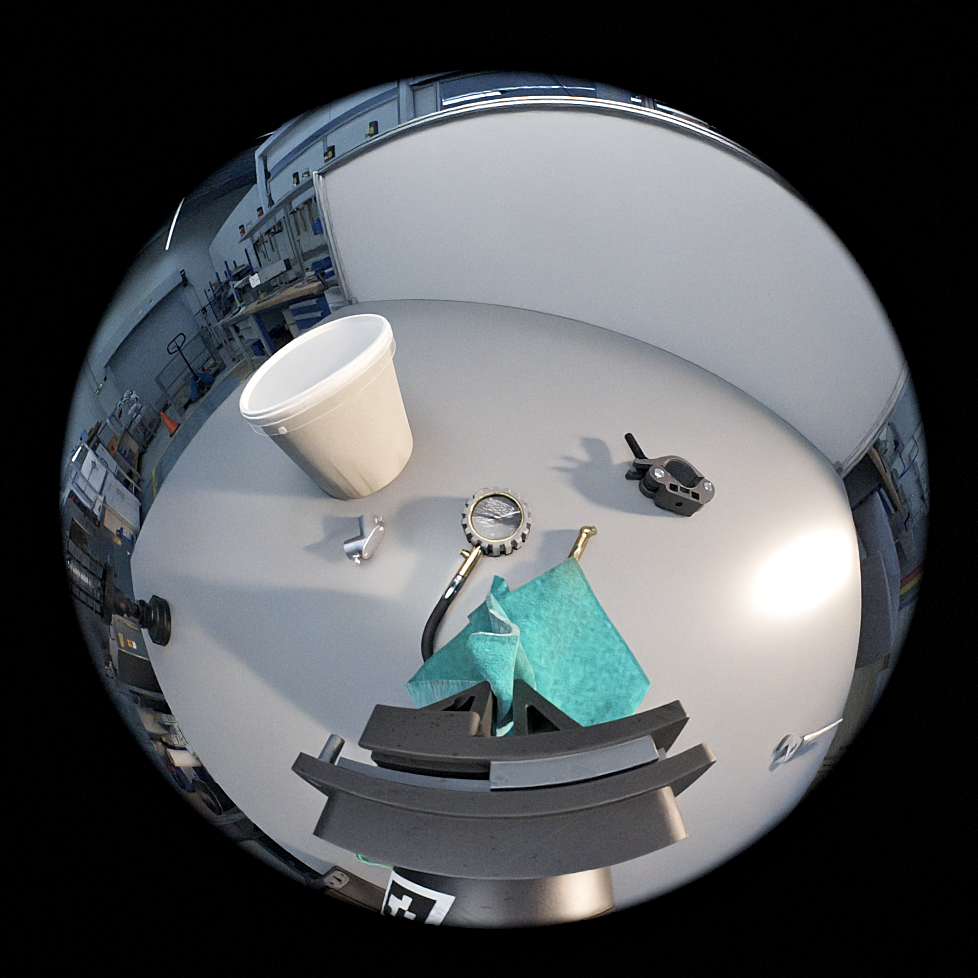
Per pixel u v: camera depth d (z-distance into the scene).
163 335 1.797
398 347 0.528
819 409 0.310
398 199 0.389
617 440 0.365
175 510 0.331
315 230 0.699
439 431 0.381
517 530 0.269
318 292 0.681
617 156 0.154
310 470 0.263
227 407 0.508
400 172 0.297
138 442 1.716
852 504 0.580
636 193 0.228
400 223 0.469
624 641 0.230
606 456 0.351
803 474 0.331
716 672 0.196
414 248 0.545
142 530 0.301
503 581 0.265
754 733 0.130
